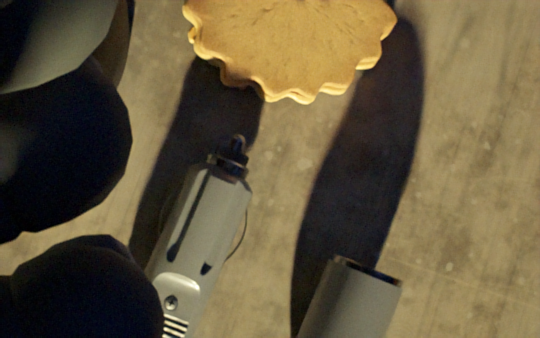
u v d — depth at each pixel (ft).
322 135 0.904
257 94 0.897
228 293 0.884
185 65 0.889
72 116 0.210
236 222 0.832
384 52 0.917
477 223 0.921
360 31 0.877
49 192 0.211
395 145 0.914
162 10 0.888
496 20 0.934
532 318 0.924
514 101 0.933
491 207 0.924
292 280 0.893
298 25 0.868
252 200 0.891
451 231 0.917
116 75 0.810
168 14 0.889
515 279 0.924
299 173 0.899
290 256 0.894
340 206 0.903
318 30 0.870
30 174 0.208
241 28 0.859
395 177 0.912
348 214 0.904
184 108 0.886
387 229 0.909
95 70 0.227
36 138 0.207
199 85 0.889
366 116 0.911
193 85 0.889
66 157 0.210
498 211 0.925
